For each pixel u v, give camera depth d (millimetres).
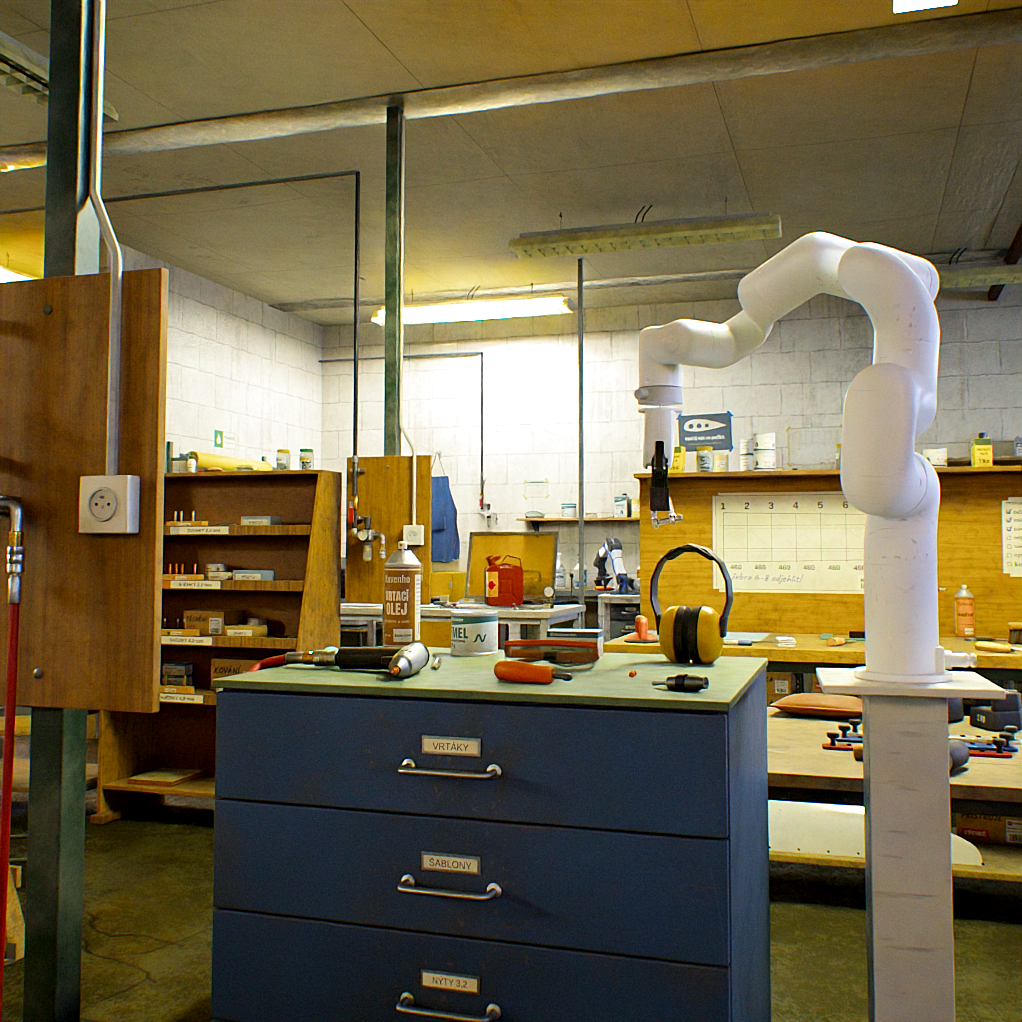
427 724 1502
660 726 1405
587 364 9338
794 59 4580
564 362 9402
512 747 1463
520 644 1790
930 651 1500
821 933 3492
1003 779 1903
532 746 1455
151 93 4969
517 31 4351
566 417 9366
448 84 4863
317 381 10028
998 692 1408
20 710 4781
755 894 1684
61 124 1756
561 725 1445
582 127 5326
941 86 4874
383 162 5827
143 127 5364
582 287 7757
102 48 1780
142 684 1623
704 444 8990
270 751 1573
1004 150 5651
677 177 6049
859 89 4888
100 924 3562
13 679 1618
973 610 4153
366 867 1517
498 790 1466
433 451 9723
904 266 1522
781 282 1692
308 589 4777
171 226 6994
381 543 4864
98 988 3042
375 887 1511
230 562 5252
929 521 1521
